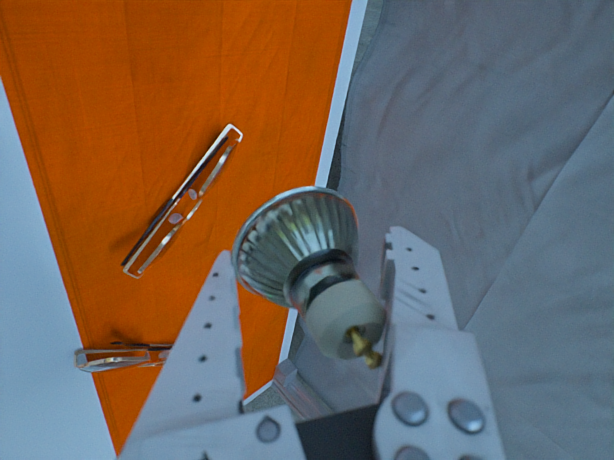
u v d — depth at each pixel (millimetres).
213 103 290
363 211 465
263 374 633
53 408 345
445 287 111
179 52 251
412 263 120
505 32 297
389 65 366
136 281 332
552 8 266
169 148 284
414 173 382
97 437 413
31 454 357
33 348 296
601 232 284
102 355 351
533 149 299
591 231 289
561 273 320
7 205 230
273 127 347
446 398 73
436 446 66
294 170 401
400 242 130
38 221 247
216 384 86
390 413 71
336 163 536
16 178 225
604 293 302
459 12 314
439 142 346
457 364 79
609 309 305
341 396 634
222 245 385
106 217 279
